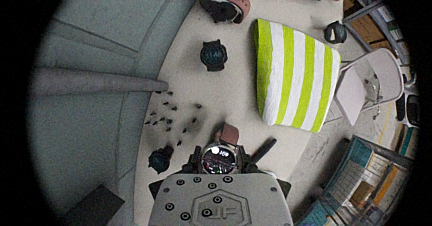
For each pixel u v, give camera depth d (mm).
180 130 221
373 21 578
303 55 189
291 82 194
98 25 59
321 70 191
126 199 211
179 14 168
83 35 50
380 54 387
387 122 1156
